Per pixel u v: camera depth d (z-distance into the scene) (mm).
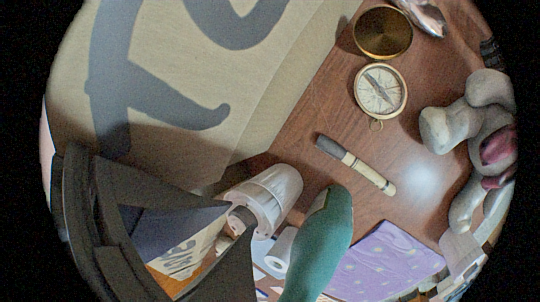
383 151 142
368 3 107
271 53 64
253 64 61
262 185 136
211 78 51
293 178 176
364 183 158
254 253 262
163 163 56
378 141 144
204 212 59
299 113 186
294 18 55
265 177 154
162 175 59
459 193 74
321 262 74
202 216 59
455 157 86
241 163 247
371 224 156
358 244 163
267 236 123
